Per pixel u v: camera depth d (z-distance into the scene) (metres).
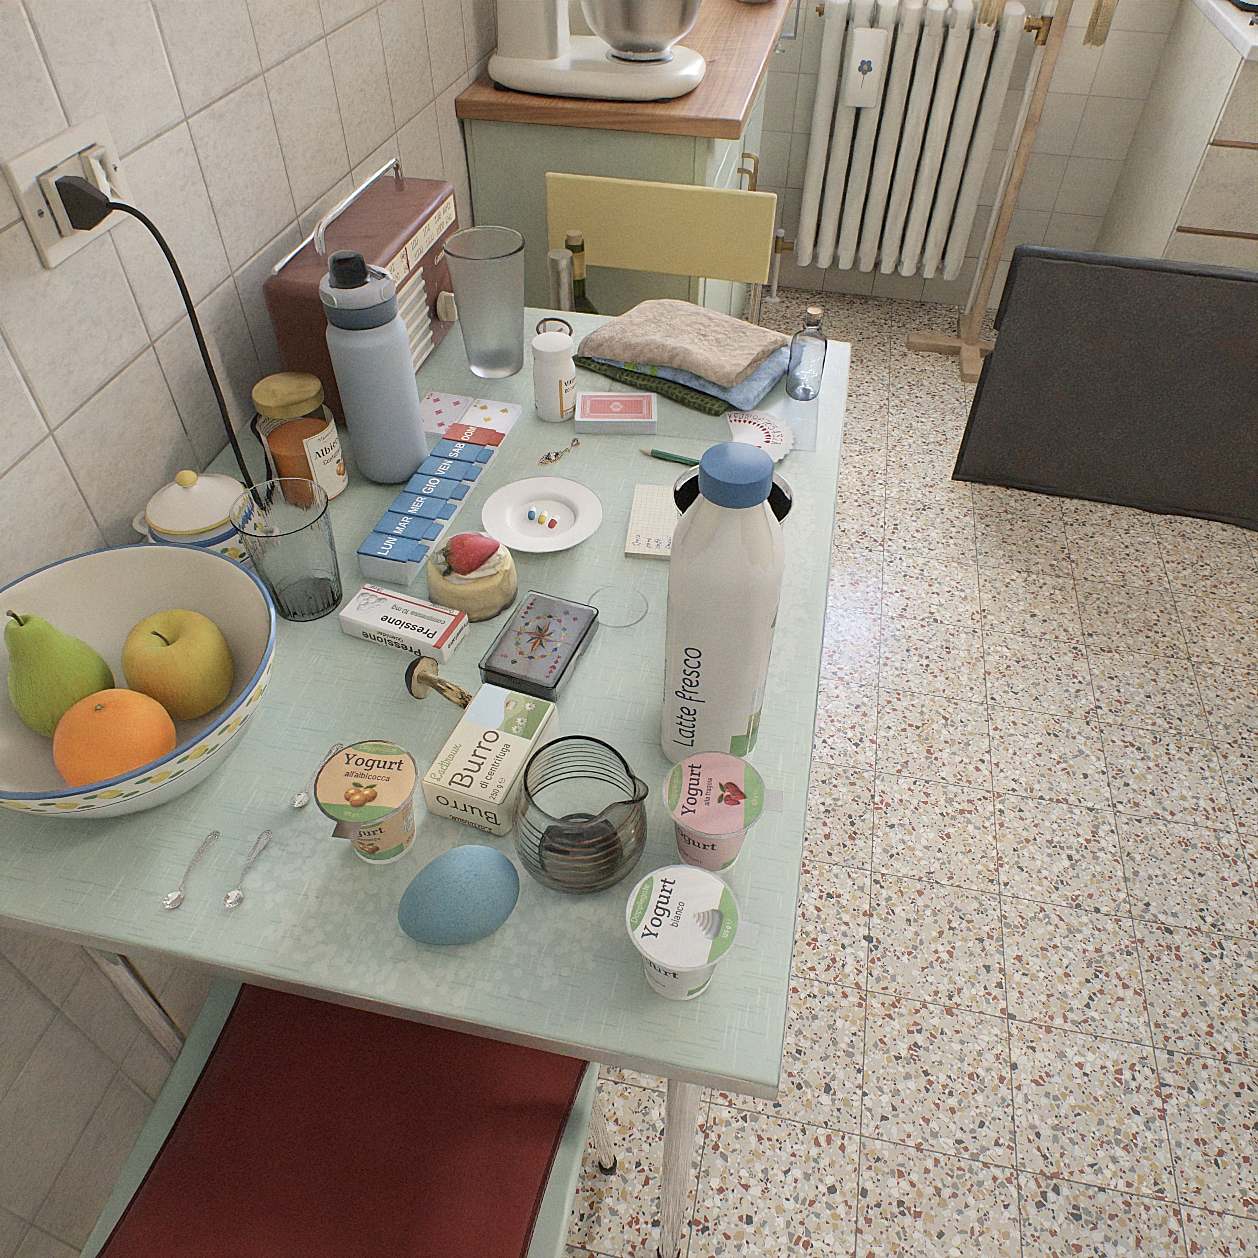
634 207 1.452
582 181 1.442
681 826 0.596
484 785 0.649
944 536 2.090
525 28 1.449
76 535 0.817
